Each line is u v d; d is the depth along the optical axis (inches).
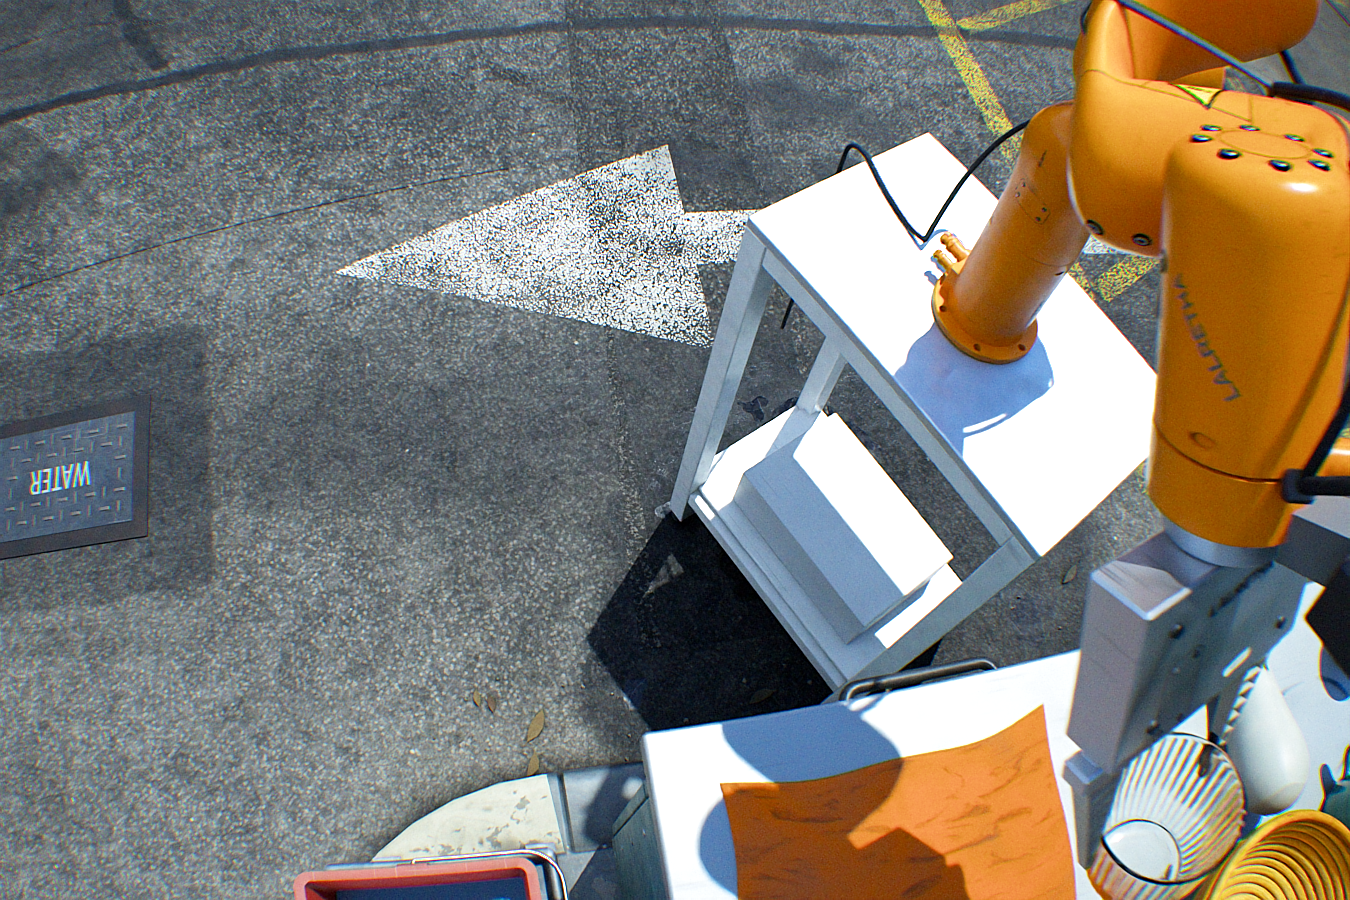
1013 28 99.66
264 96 82.99
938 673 30.37
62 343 69.39
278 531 64.78
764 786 25.20
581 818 53.15
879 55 93.34
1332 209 8.60
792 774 25.47
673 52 89.68
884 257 39.95
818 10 95.77
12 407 66.33
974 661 30.62
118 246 74.01
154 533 63.51
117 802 54.69
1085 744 13.64
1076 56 26.60
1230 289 9.70
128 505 63.99
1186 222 9.98
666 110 85.75
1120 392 38.38
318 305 73.12
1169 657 12.25
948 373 37.70
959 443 36.33
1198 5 13.75
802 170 84.17
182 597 61.78
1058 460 36.51
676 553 67.11
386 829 56.88
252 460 66.87
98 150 78.88
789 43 92.41
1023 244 32.69
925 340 38.28
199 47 86.01
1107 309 81.50
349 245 75.91
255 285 73.44
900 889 24.18
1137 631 11.71
